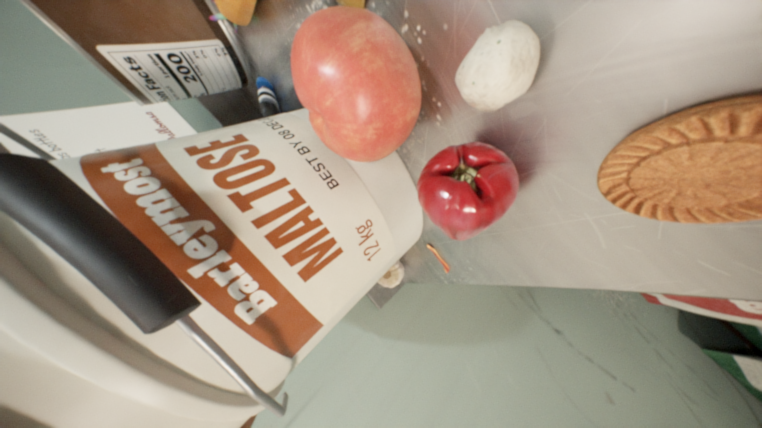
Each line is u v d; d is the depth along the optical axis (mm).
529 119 121
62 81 436
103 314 119
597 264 144
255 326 150
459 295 561
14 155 108
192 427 144
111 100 447
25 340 108
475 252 225
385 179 206
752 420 742
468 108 141
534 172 135
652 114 95
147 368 122
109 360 115
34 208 103
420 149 193
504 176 117
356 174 191
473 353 529
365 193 193
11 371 109
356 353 446
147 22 308
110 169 148
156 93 349
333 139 139
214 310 136
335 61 110
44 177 108
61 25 282
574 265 155
